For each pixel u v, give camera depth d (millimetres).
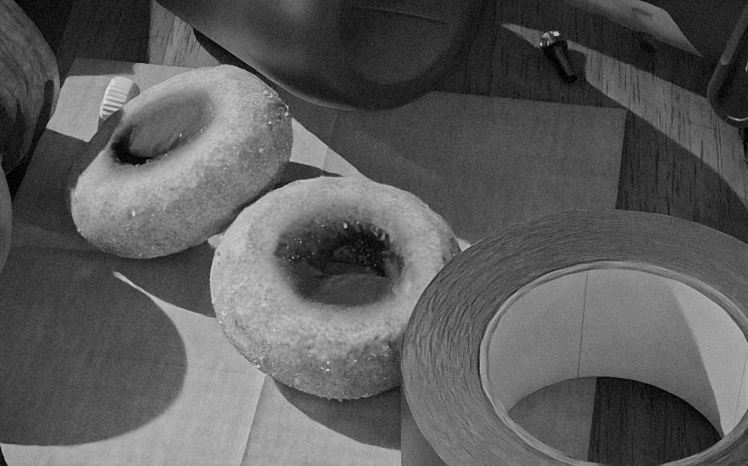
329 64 631
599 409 613
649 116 713
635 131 707
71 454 598
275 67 646
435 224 619
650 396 616
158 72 729
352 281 609
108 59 743
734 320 565
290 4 625
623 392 618
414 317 567
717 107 692
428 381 549
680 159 696
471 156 692
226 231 620
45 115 668
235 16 651
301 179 685
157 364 624
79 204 639
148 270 654
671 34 698
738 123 690
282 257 607
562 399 610
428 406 542
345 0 624
